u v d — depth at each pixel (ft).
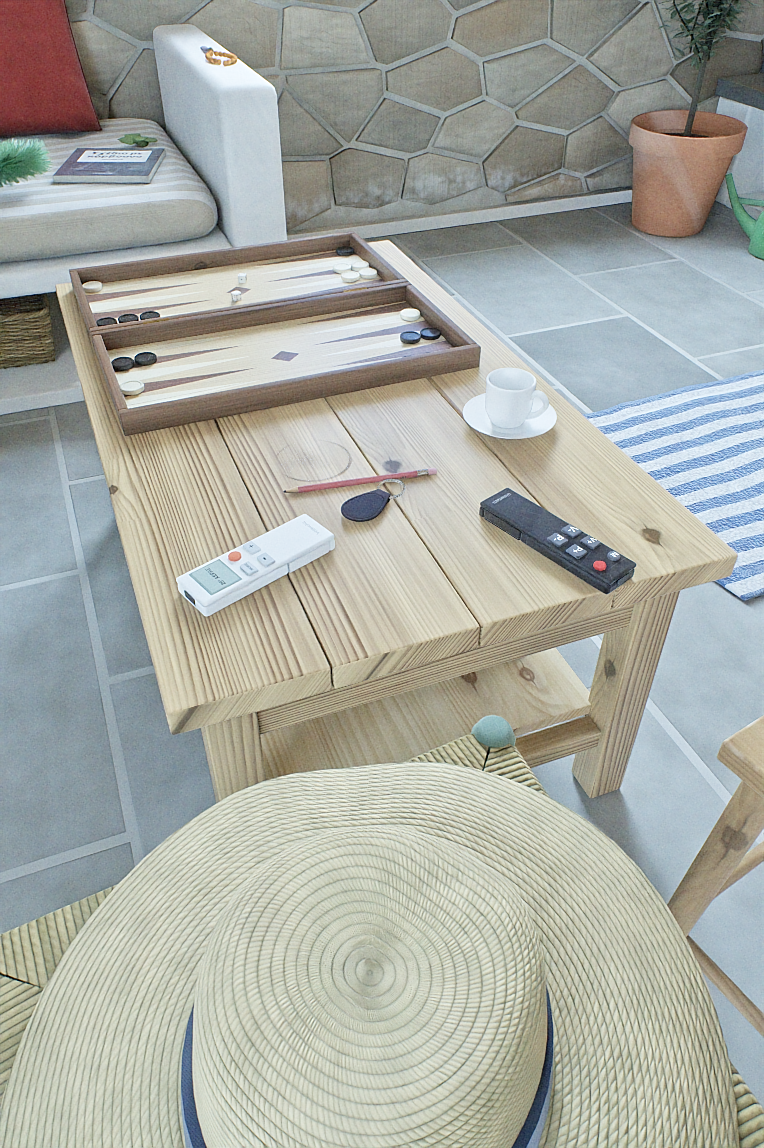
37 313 6.286
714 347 7.095
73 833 3.622
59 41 6.719
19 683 4.261
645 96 9.197
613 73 8.926
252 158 5.747
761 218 8.424
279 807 1.919
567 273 8.304
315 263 4.743
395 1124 1.158
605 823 3.662
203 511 3.029
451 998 1.289
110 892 1.825
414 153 8.750
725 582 4.806
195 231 6.009
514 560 2.827
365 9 7.757
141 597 2.684
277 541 2.795
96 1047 1.543
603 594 2.715
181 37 6.745
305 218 8.663
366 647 2.520
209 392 3.637
